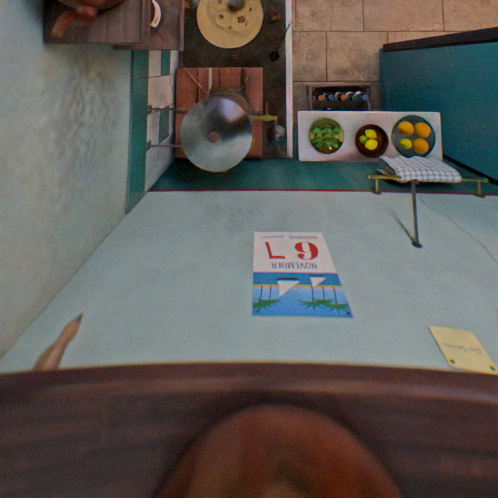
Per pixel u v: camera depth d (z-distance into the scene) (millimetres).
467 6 2563
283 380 272
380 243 894
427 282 747
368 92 2521
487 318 658
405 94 2066
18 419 269
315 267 784
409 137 1612
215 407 268
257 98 1572
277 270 772
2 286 575
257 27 1561
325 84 2445
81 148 795
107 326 628
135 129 1105
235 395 268
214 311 655
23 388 275
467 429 267
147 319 640
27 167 618
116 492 265
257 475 229
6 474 267
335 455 242
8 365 569
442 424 267
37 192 646
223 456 242
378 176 1226
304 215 1045
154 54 1300
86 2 583
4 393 273
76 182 777
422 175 1223
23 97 604
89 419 268
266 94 1671
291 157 1649
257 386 270
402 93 2108
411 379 276
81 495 265
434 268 797
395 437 266
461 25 2553
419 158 1384
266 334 603
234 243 887
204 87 1577
